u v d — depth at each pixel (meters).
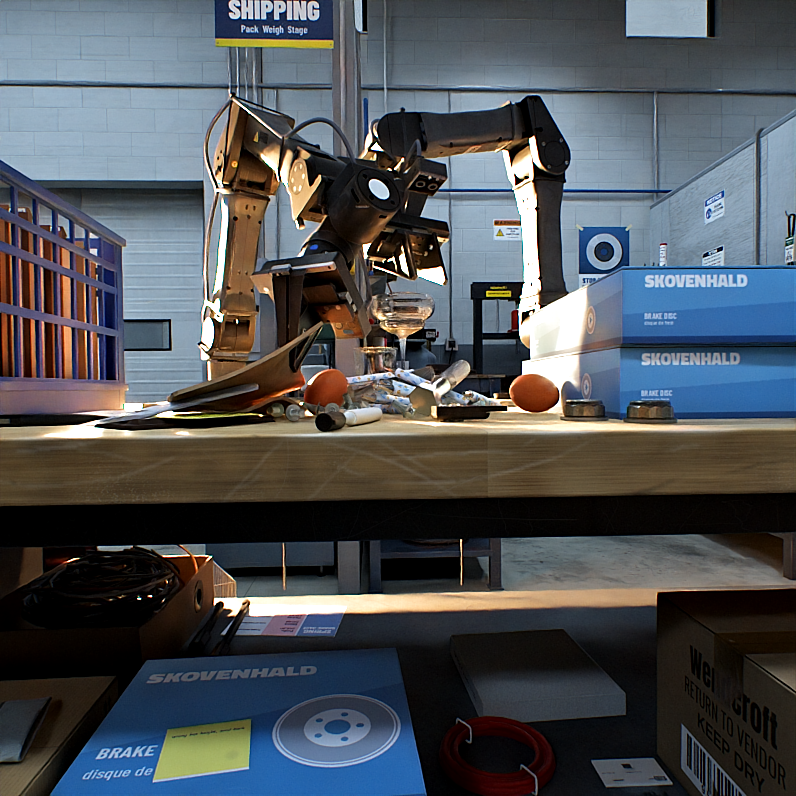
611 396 0.539
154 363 5.339
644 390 0.522
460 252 5.194
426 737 0.770
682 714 0.668
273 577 2.637
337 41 2.326
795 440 0.409
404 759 0.516
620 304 0.514
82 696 0.666
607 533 0.456
